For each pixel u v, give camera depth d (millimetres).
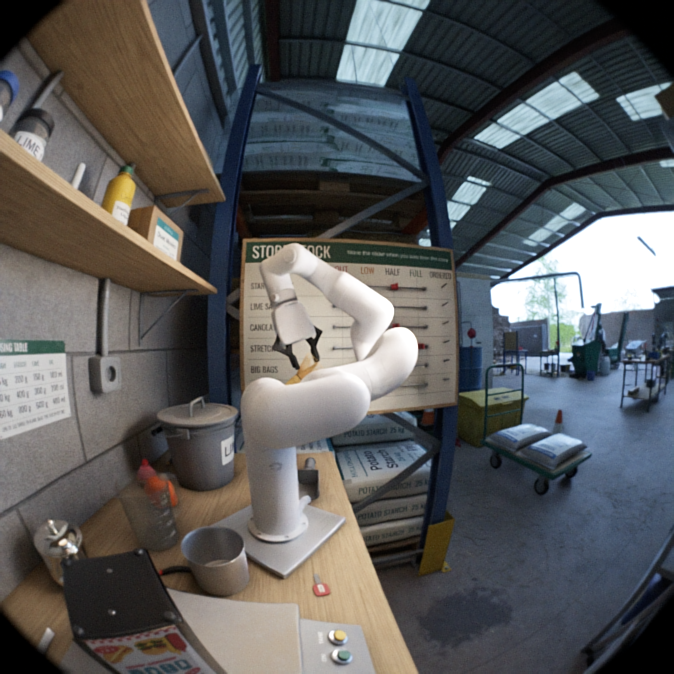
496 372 8843
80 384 409
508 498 1538
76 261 340
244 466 756
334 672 113
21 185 99
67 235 238
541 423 2997
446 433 1030
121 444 539
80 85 167
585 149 3936
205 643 120
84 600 56
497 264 14416
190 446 560
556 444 1524
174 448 563
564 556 723
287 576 318
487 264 14524
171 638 70
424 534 1105
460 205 9374
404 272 996
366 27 2415
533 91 2893
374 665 137
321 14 2109
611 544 559
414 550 1174
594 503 1018
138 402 663
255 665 105
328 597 275
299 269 682
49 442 279
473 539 1195
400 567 1081
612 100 1519
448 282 1020
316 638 163
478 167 7123
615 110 1728
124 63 182
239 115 944
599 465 1451
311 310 948
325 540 419
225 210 934
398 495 1160
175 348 966
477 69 2950
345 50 3115
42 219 173
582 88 1881
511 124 4504
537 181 6893
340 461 1351
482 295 4903
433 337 1005
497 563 917
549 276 6619
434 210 1061
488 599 680
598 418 2534
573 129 3430
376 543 1139
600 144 3290
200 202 800
